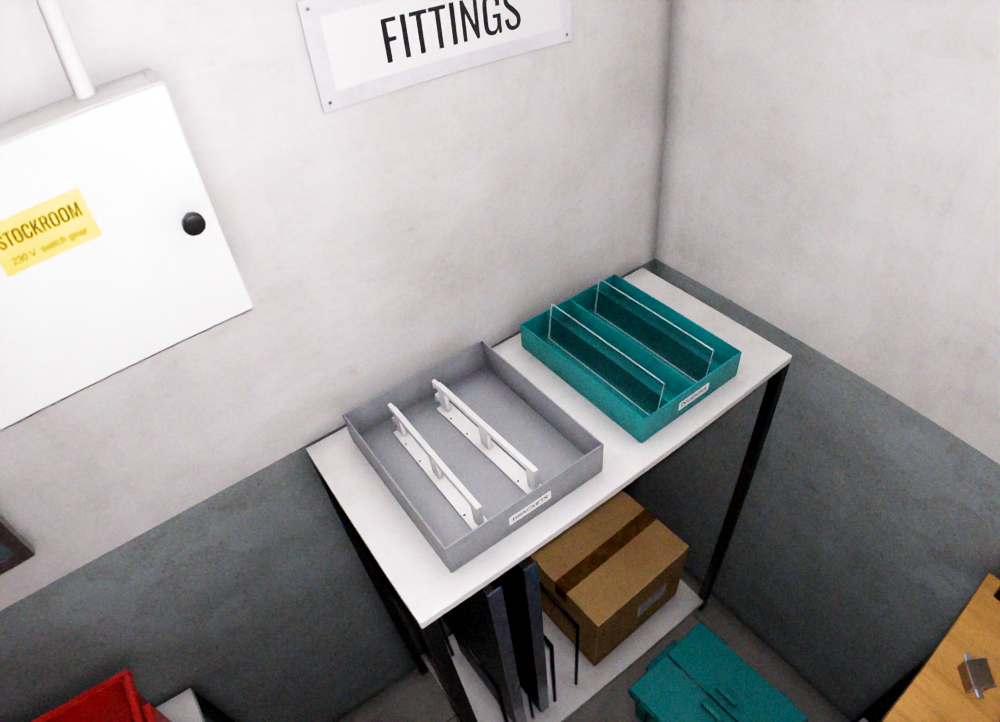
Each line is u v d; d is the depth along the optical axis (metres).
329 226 0.903
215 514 1.054
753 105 1.028
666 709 1.485
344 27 0.755
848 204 0.964
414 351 1.142
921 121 0.794
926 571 1.139
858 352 1.079
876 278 0.981
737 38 0.986
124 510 0.934
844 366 1.121
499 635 1.152
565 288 1.307
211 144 0.739
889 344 1.014
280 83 0.750
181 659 1.193
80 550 0.917
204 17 0.654
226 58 0.694
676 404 1.038
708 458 1.629
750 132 1.061
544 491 0.920
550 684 1.705
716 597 1.922
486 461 1.033
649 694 1.520
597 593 1.600
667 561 1.648
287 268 0.898
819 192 1.001
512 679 1.339
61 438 0.808
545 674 1.461
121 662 1.094
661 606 1.844
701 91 1.107
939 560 1.099
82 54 0.596
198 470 0.985
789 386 1.266
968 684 0.830
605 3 0.977
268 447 1.051
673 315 1.207
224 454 1.001
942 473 1.021
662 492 1.915
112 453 0.871
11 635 0.905
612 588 1.606
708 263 1.308
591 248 1.289
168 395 0.883
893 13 0.750
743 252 1.210
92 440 0.841
